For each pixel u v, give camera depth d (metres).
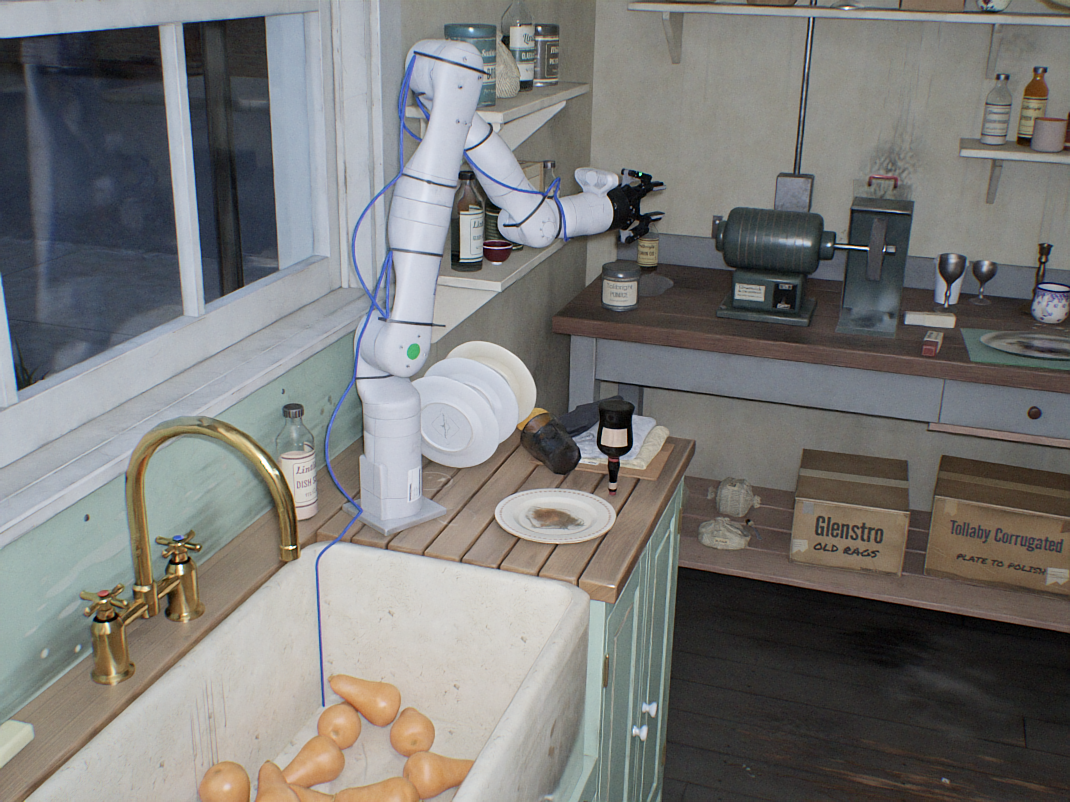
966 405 2.899
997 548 3.158
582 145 3.540
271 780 1.620
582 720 1.801
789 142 3.442
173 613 1.660
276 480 1.444
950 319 3.079
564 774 1.733
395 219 1.809
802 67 3.364
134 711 1.467
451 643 1.867
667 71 3.485
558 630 1.659
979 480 3.268
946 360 2.836
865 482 3.337
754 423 3.756
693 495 3.715
